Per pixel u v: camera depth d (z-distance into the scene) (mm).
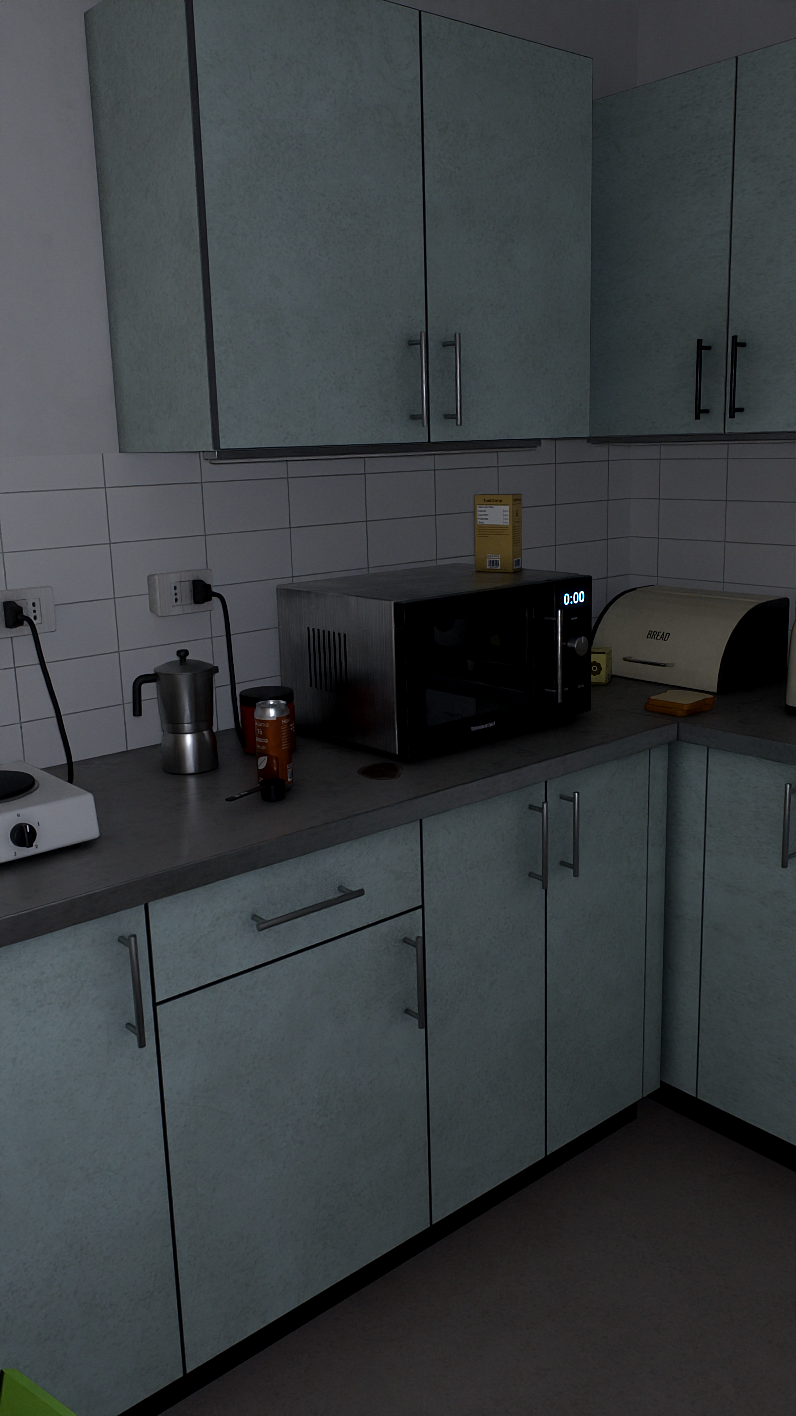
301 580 2383
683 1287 2026
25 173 1906
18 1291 1532
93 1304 1612
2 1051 1465
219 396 1817
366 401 2004
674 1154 2399
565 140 2217
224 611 2104
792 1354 1873
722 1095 2366
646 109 2416
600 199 2542
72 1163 1556
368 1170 1926
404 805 1825
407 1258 2113
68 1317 1589
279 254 1848
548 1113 2222
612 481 2970
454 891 1958
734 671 2508
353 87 1890
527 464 2760
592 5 2680
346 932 1814
